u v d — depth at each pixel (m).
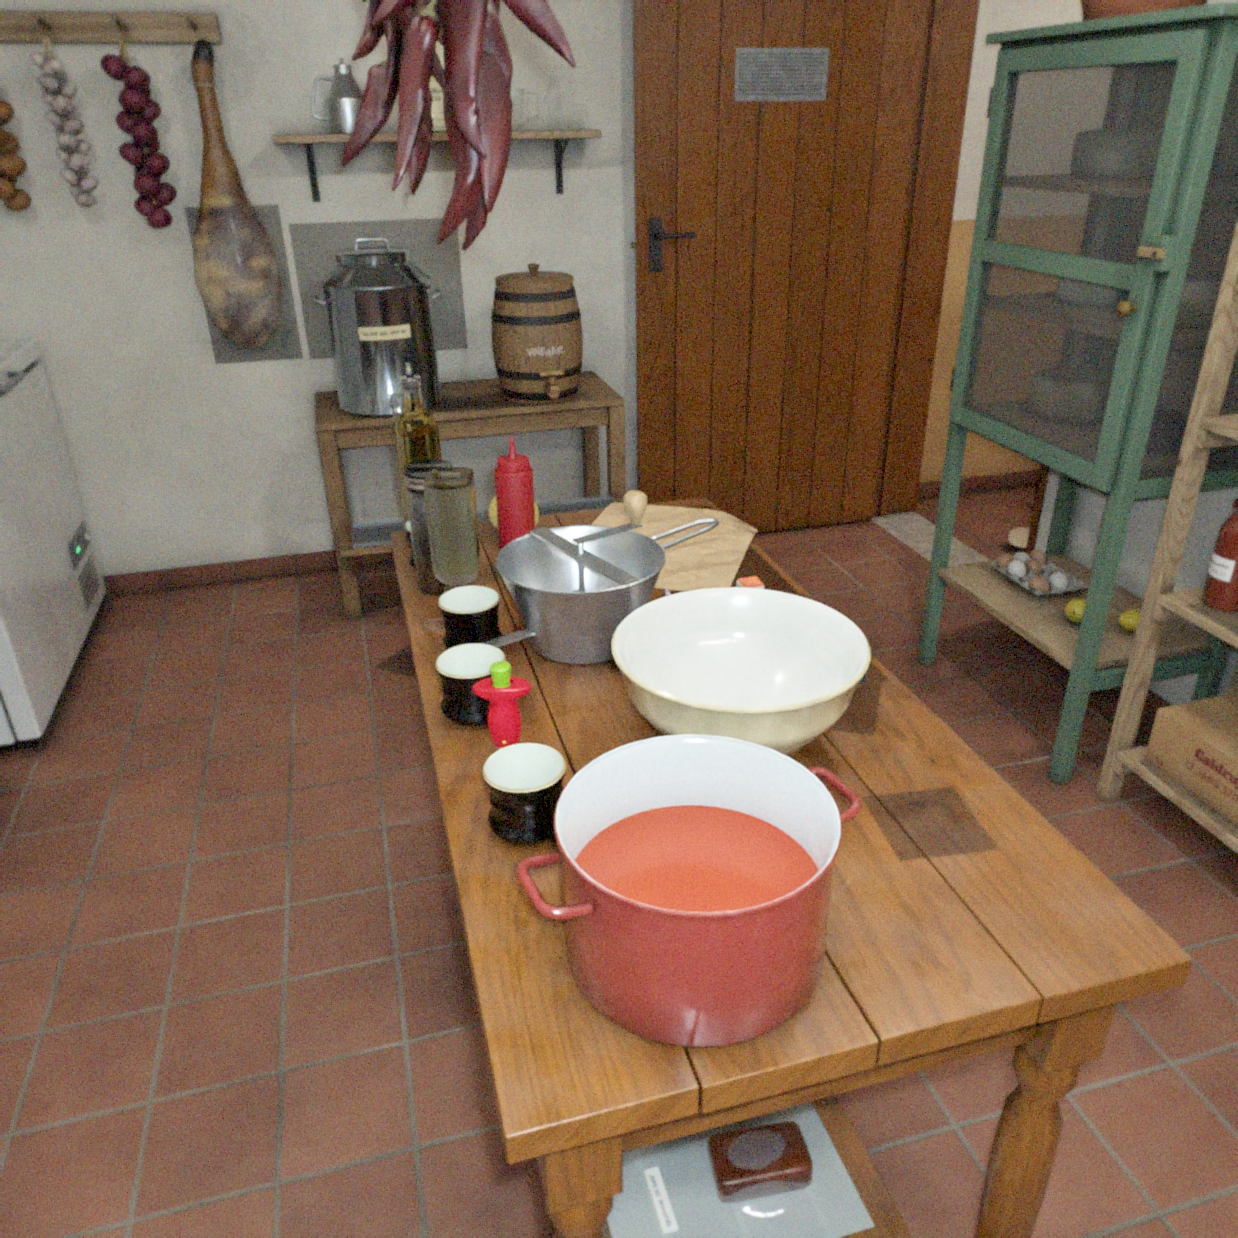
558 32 0.844
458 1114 1.555
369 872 2.059
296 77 2.811
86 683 2.772
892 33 3.044
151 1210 1.424
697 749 0.853
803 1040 0.732
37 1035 1.701
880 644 2.917
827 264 3.311
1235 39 1.629
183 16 2.665
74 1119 1.556
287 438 3.231
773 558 3.494
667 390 3.355
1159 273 1.812
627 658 1.051
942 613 3.092
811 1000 0.765
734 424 3.473
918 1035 0.742
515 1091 0.697
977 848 0.921
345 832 2.176
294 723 2.574
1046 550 2.777
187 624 3.092
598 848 0.831
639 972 0.704
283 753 2.452
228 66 2.756
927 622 2.745
